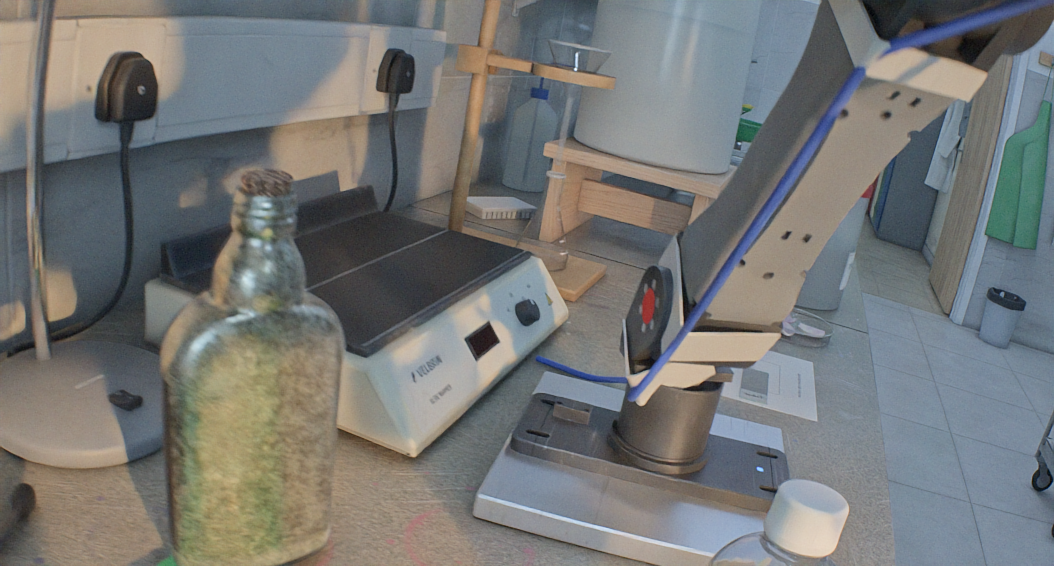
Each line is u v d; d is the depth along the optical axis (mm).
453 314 597
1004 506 2338
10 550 330
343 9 834
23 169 497
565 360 703
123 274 559
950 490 2418
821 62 311
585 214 1191
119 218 612
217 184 726
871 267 5491
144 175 627
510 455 500
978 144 4642
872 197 7611
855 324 958
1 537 324
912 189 6454
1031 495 2432
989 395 3367
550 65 854
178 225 688
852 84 276
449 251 722
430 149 1143
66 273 568
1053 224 4099
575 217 1141
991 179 4264
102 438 420
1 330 511
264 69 671
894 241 6627
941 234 5385
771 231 373
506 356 634
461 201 934
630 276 979
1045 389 3589
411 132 1074
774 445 569
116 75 491
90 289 599
